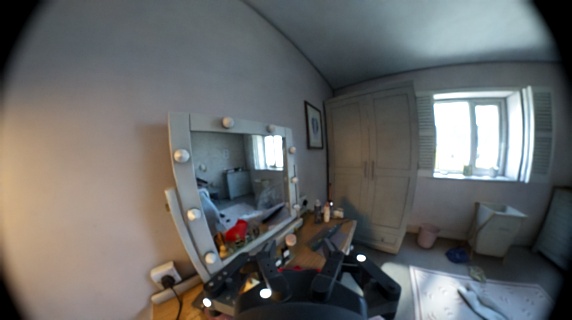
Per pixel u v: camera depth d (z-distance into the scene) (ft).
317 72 3.942
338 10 1.450
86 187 0.368
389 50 2.299
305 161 3.294
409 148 2.624
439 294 1.202
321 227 2.385
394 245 3.175
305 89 3.196
